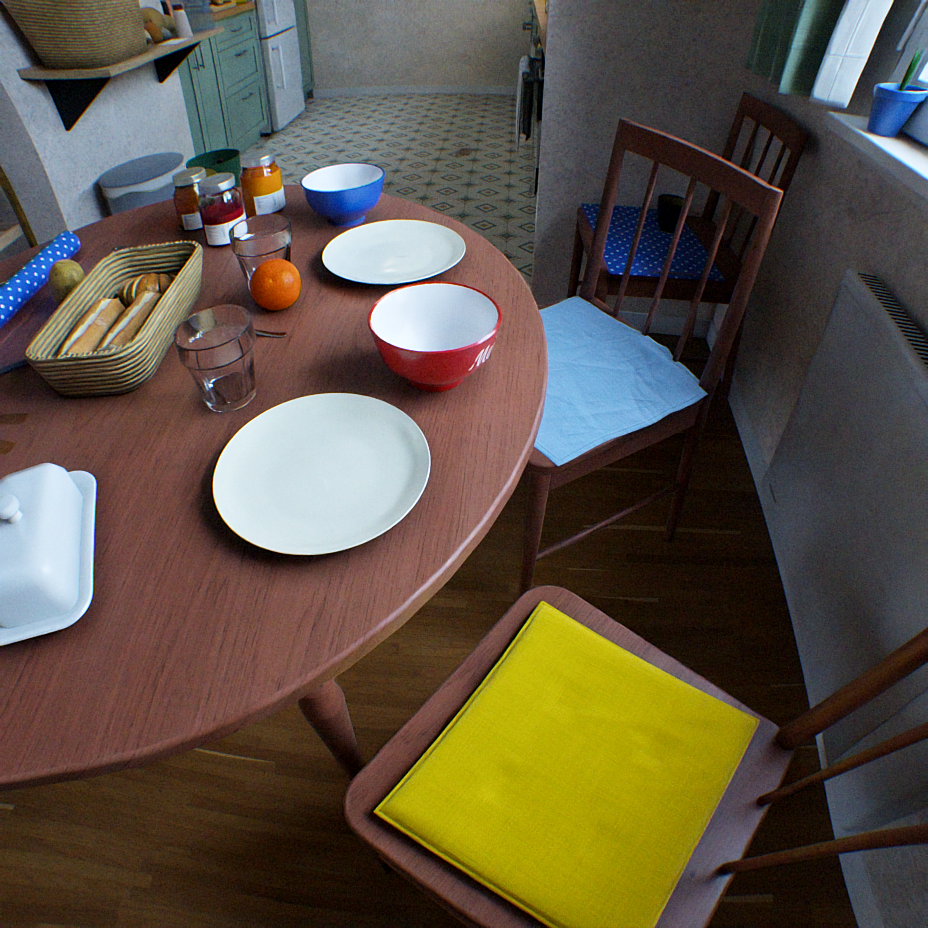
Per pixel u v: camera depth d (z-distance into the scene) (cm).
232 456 57.5
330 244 86.3
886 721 78.6
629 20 134.9
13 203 172.0
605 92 150.5
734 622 132.1
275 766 110.0
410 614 50.1
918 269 87.2
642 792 62.5
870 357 90.3
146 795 103.5
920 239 86.1
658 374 115.2
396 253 86.6
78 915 88.3
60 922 87.7
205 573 50.4
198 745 41.8
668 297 149.4
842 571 97.6
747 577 140.3
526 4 389.8
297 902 92.5
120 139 206.1
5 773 37.3
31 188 174.0
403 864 59.8
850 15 84.3
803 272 131.7
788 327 141.7
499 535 148.8
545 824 60.5
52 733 39.6
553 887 55.7
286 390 66.6
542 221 182.2
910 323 84.9
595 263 128.1
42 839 95.9
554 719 68.9
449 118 388.5
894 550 82.0
